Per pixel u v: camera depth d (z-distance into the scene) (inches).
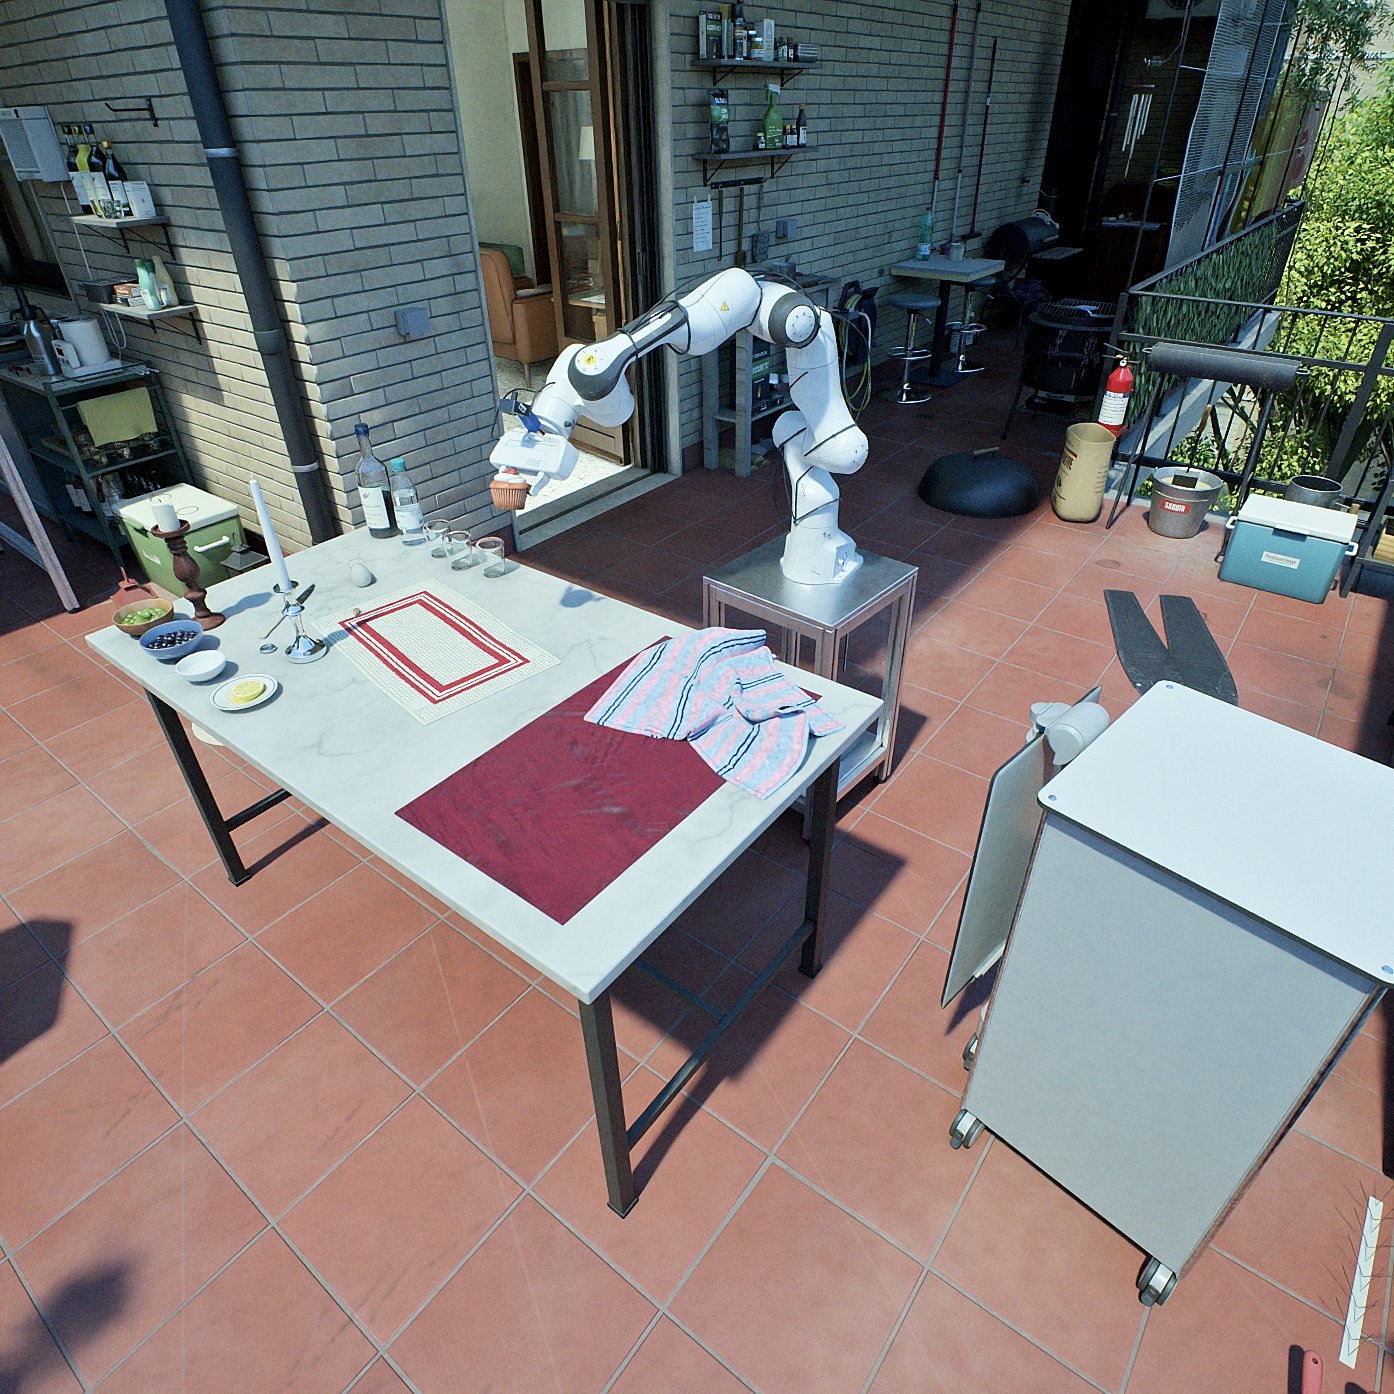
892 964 80.21
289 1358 55.00
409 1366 54.64
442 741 59.99
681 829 52.45
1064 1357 54.56
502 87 330.40
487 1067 72.09
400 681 66.13
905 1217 61.84
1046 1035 55.33
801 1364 54.55
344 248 112.63
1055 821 48.05
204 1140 67.06
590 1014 48.93
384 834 52.39
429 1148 66.44
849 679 119.70
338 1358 55.01
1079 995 51.88
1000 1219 61.59
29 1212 62.45
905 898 86.83
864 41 186.76
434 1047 73.67
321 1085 70.83
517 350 238.62
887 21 190.99
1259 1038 43.93
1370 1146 65.23
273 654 69.85
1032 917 52.18
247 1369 54.49
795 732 57.33
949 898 86.81
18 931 84.43
